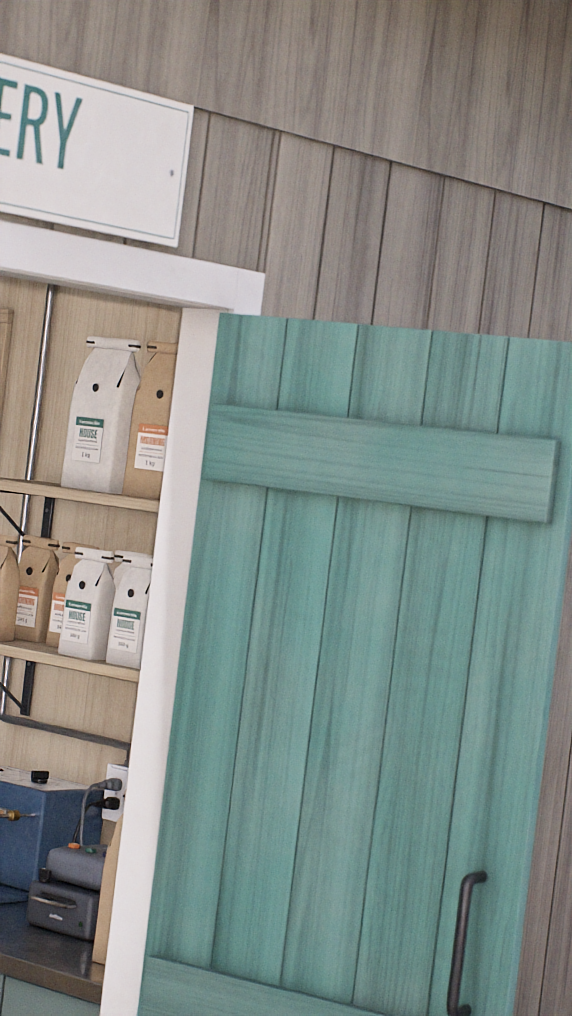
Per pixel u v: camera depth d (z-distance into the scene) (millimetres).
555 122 4298
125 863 3799
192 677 3697
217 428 3670
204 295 3680
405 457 3503
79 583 5102
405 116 3983
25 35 3347
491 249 4212
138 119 3520
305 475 3587
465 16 4075
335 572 3577
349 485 3548
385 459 3519
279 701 3616
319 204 3860
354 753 3547
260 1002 3587
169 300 3646
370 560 3548
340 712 3562
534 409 3423
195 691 3693
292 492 3621
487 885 3428
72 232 3465
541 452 3393
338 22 3834
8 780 5238
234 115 3677
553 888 4566
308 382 3615
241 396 3674
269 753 3621
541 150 4275
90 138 3452
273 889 3607
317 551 3594
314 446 3581
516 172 4227
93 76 3450
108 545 5368
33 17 3354
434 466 3478
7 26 3320
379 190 3968
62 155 3415
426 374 3516
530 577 3415
